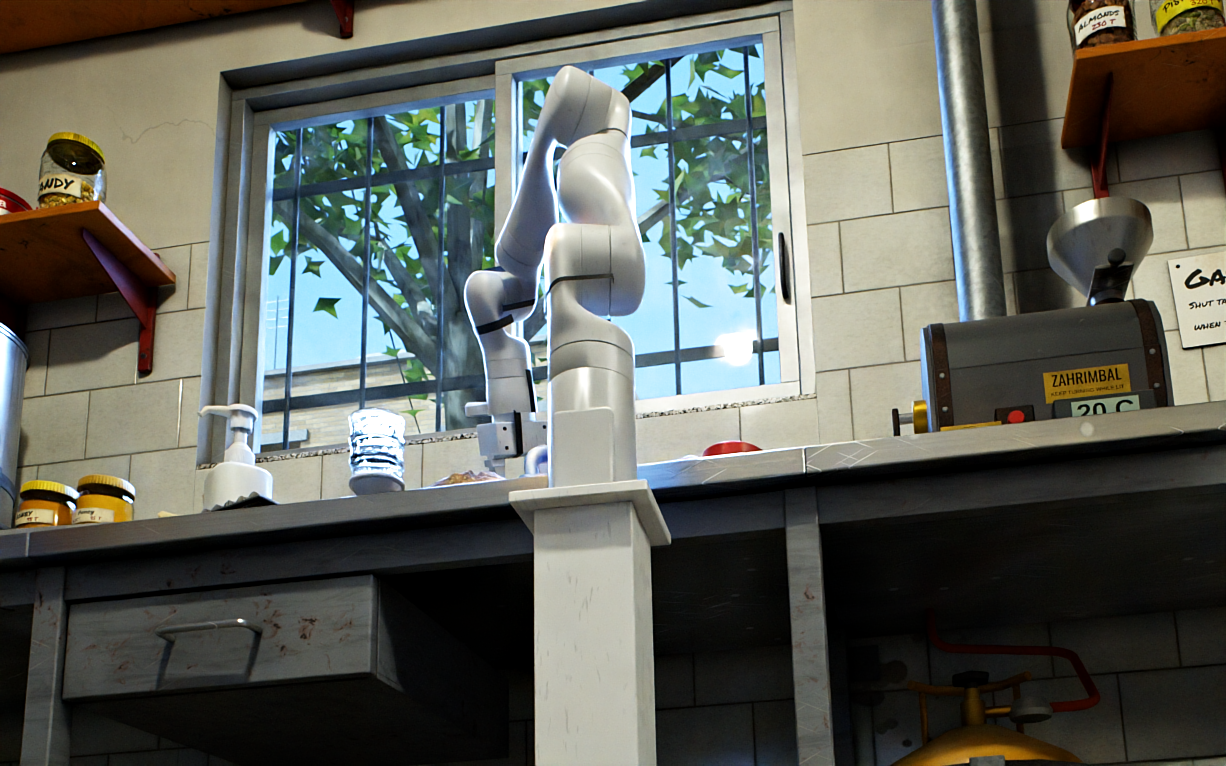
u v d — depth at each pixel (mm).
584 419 1185
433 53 2413
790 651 1995
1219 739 1859
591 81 1504
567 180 1360
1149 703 1887
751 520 1399
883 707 1951
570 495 1144
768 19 2320
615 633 1130
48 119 2479
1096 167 2076
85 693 1494
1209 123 2043
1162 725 1877
